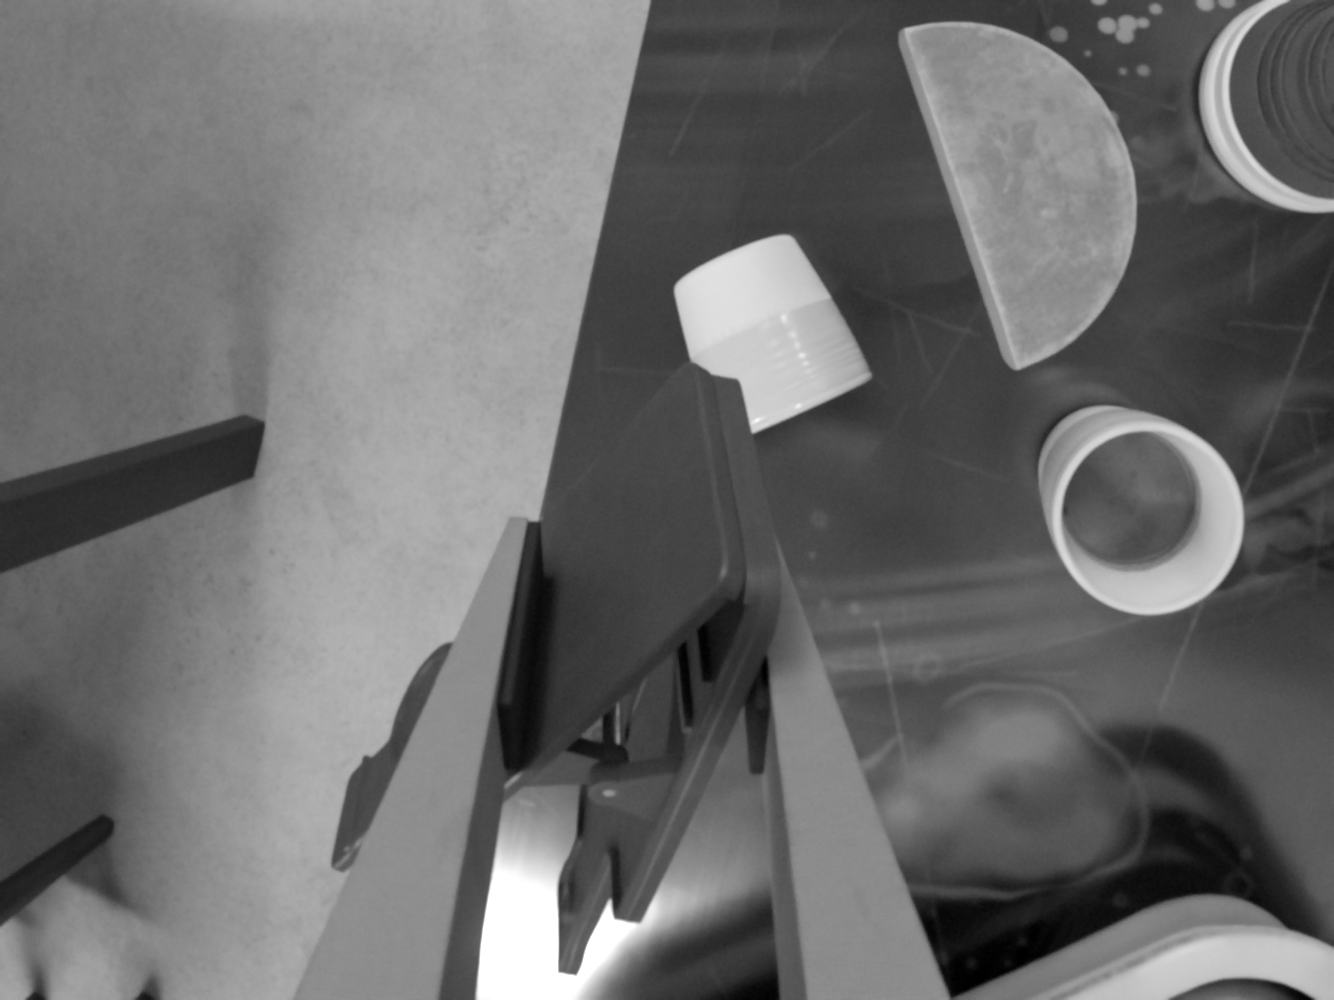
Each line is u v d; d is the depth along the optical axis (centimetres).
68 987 116.5
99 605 129.9
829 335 32.4
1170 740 31.3
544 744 11.3
